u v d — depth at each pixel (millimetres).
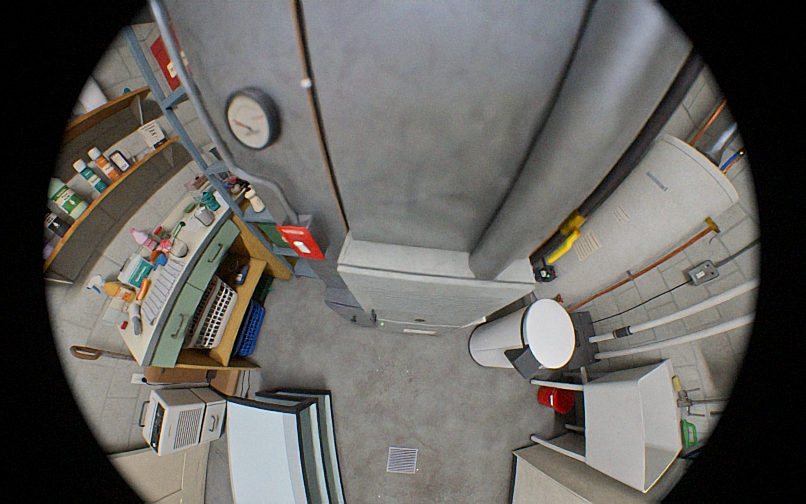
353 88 133
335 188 295
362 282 380
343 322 1223
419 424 822
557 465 355
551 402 694
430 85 127
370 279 359
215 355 641
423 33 84
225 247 682
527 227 194
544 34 57
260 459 320
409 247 378
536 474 371
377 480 566
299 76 125
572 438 527
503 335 750
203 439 361
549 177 137
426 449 713
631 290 600
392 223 320
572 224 253
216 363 595
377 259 357
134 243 329
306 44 102
